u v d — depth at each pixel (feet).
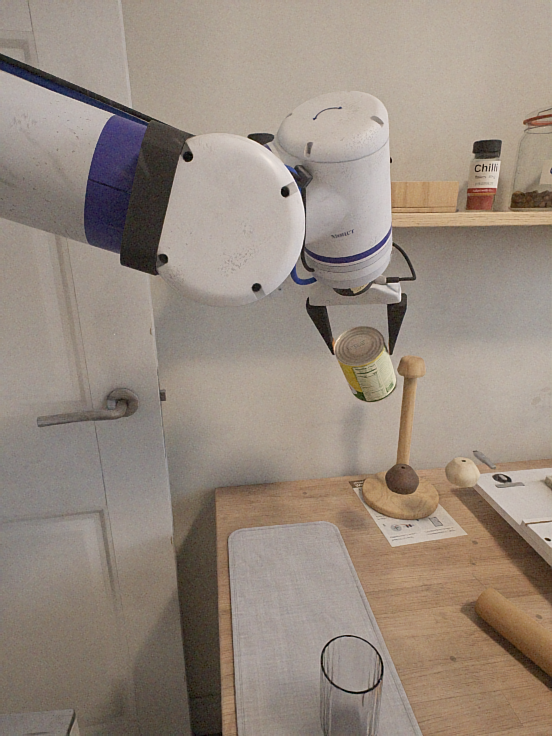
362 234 1.471
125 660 3.129
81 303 2.321
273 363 3.004
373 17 2.450
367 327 2.243
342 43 2.467
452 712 1.750
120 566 2.871
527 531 2.444
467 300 3.062
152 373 2.506
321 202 1.344
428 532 2.719
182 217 0.858
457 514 2.882
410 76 2.568
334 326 2.983
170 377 2.931
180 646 3.169
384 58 2.520
